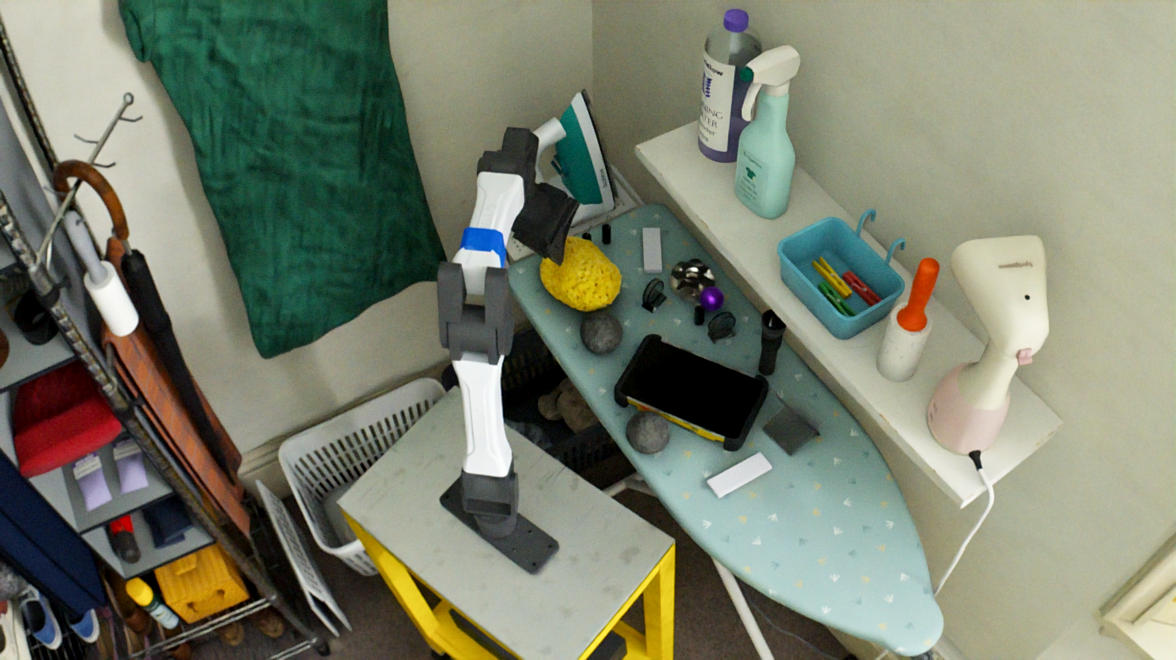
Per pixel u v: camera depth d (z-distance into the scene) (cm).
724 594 214.2
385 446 219.3
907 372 122.6
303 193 159.4
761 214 141.6
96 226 138.4
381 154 168.7
